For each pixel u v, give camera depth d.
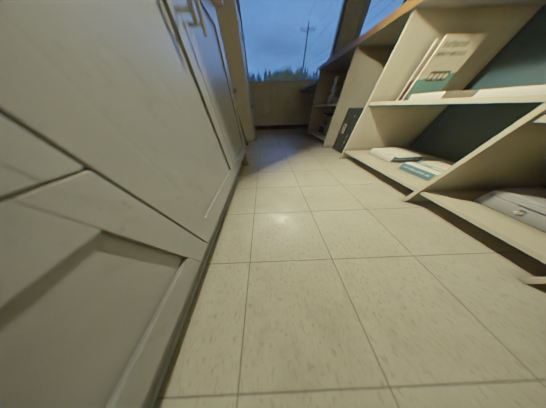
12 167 0.085
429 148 1.003
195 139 0.322
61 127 0.107
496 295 0.341
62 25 0.116
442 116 0.919
